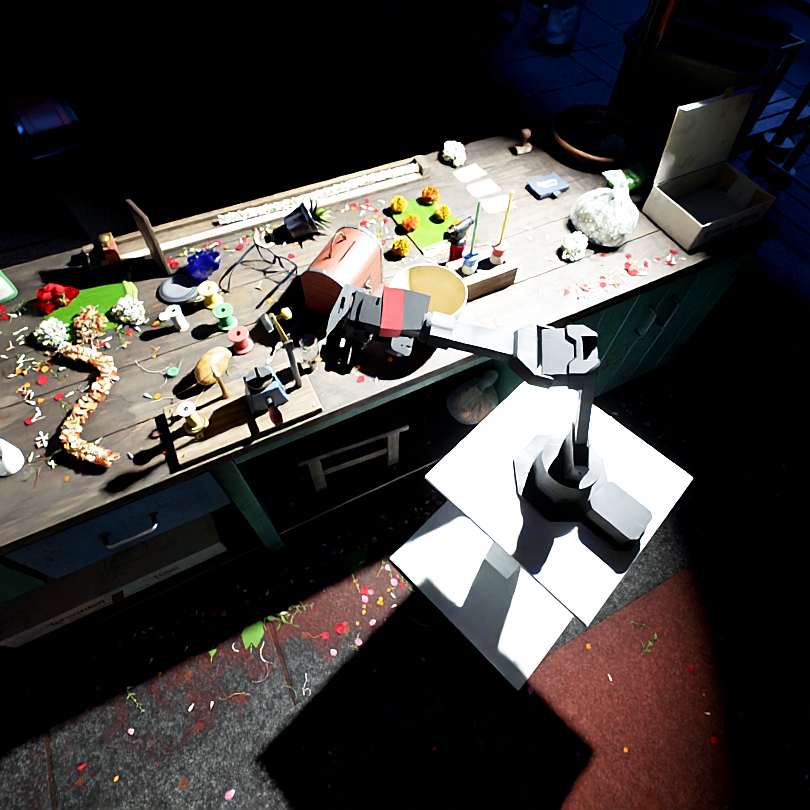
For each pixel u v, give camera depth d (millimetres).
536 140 1715
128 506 1021
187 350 1181
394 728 1402
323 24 3232
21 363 1142
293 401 1096
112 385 1110
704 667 1519
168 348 1182
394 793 1327
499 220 1481
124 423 1071
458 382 1885
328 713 1414
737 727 1439
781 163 2862
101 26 3069
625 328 1544
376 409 1501
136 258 1322
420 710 1427
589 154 1582
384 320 719
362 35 3386
